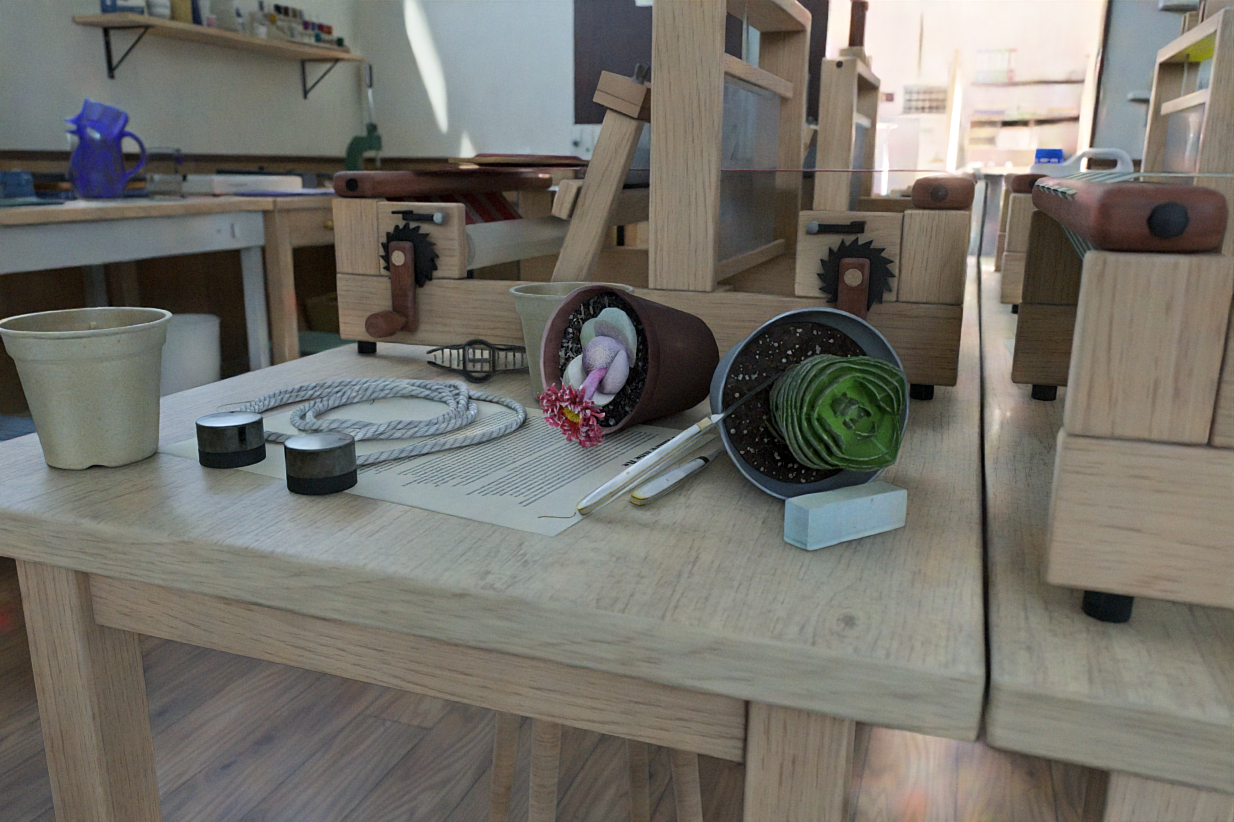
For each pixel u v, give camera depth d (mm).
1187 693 332
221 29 3269
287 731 1570
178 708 1635
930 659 354
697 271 787
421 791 1421
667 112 766
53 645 593
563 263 851
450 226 856
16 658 1798
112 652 608
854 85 1541
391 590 428
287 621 537
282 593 451
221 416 581
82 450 561
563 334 676
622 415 642
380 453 582
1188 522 364
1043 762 1501
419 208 862
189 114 3345
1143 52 3215
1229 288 342
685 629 382
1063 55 9618
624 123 803
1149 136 1445
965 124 10066
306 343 3416
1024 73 9772
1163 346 354
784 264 1160
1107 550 377
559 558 443
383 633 515
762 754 439
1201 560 366
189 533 471
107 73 3019
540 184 1217
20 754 1507
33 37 2776
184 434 642
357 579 433
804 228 750
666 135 770
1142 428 362
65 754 613
